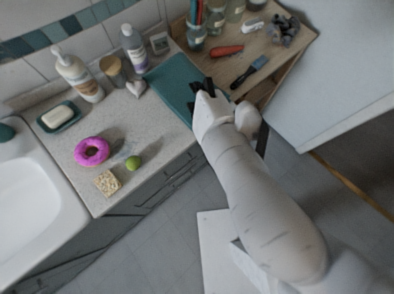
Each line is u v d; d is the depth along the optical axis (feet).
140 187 2.535
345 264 0.700
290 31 3.062
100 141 2.274
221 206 4.835
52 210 2.580
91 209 2.147
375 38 2.851
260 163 0.892
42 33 2.100
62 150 2.354
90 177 2.255
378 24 2.762
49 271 2.660
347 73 3.307
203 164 4.657
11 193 2.637
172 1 2.730
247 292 4.284
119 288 4.319
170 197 4.886
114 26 2.457
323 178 5.110
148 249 4.527
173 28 2.969
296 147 5.307
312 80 3.789
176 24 2.956
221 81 2.904
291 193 4.972
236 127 1.054
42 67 2.312
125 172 2.276
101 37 2.450
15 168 2.458
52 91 2.525
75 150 2.243
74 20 2.174
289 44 3.119
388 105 3.154
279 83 4.108
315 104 4.050
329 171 5.172
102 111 2.528
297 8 3.306
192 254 4.504
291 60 3.553
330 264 0.713
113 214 2.786
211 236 4.581
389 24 2.700
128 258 4.476
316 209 4.868
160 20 2.811
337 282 0.691
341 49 3.176
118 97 2.599
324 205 4.902
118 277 4.374
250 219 0.693
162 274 4.387
